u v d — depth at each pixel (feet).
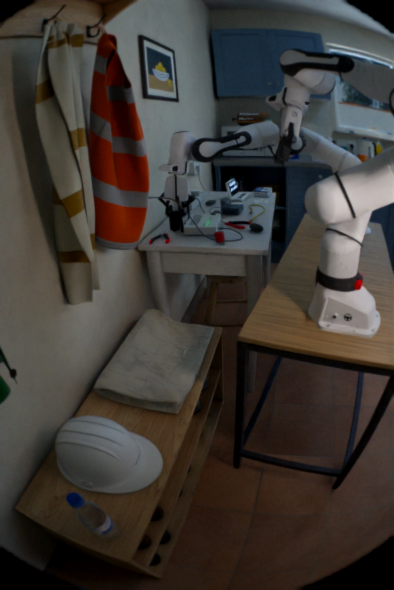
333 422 4.204
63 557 2.264
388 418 3.985
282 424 4.351
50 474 2.264
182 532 2.930
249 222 4.548
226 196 6.225
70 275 2.736
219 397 4.709
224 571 2.309
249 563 2.382
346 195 2.048
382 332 2.518
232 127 7.892
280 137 2.725
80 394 3.181
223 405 4.830
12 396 2.198
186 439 3.391
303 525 2.774
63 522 1.812
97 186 2.920
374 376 4.869
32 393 2.446
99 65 2.429
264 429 4.317
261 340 2.642
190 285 6.970
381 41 5.732
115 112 2.836
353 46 6.467
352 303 2.523
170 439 2.661
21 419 2.274
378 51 6.133
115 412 2.974
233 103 8.783
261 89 7.490
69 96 2.007
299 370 5.329
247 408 4.723
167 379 3.296
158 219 5.008
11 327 2.226
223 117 9.093
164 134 4.928
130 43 3.365
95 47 2.679
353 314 2.546
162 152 4.924
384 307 2.852
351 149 8.271
